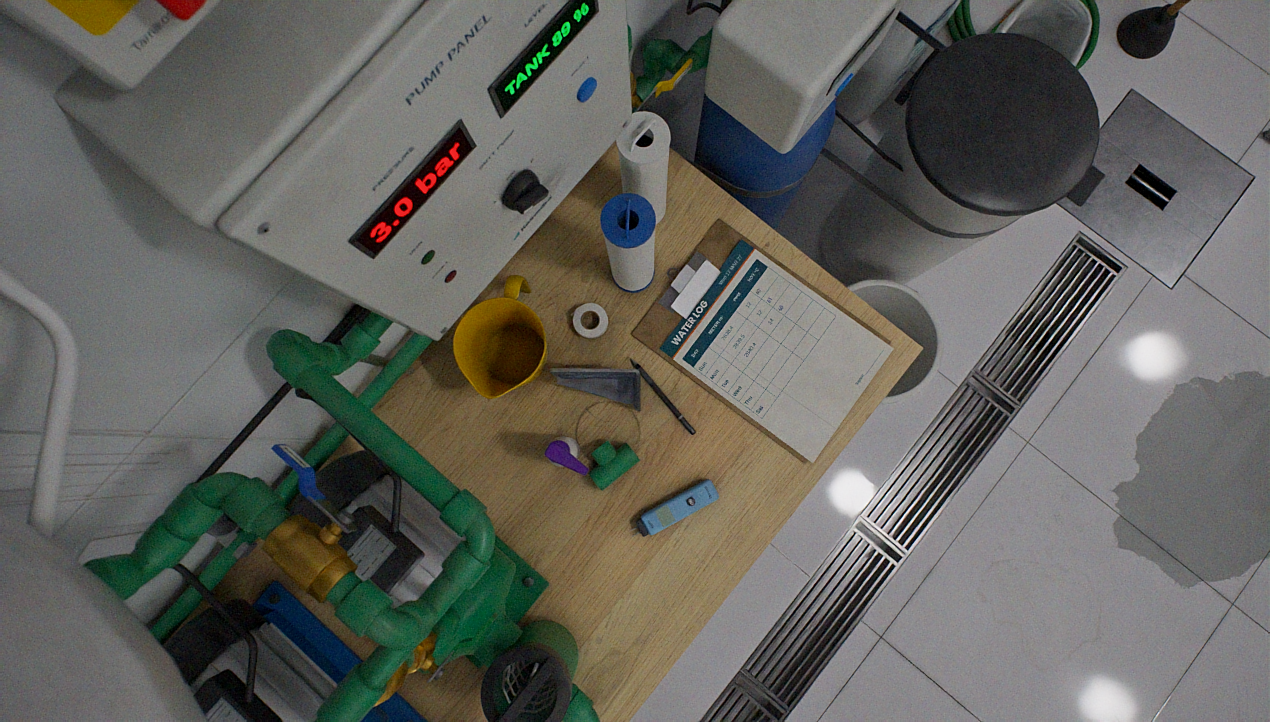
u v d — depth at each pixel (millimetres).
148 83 373
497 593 883
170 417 655
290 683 886
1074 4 1592
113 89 372
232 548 909
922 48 1691
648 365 1073
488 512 1043
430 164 473
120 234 469
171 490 745
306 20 377
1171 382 1841
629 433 1058
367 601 513
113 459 627
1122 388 1839
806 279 1091
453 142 478
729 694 1752
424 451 1057
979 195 1166
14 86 355
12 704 197
